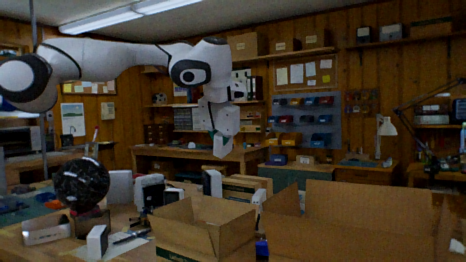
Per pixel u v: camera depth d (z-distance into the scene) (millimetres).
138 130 4757
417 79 3079
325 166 3417
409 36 3082
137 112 4738
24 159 2867
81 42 802
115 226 1153
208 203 910
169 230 745
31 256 937
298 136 3626
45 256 933
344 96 3427
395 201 695
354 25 3338
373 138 3335
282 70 3792
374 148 3339
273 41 3600
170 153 4190
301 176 3366
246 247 765
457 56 2899
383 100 3253
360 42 3229
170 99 4806
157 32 4189
